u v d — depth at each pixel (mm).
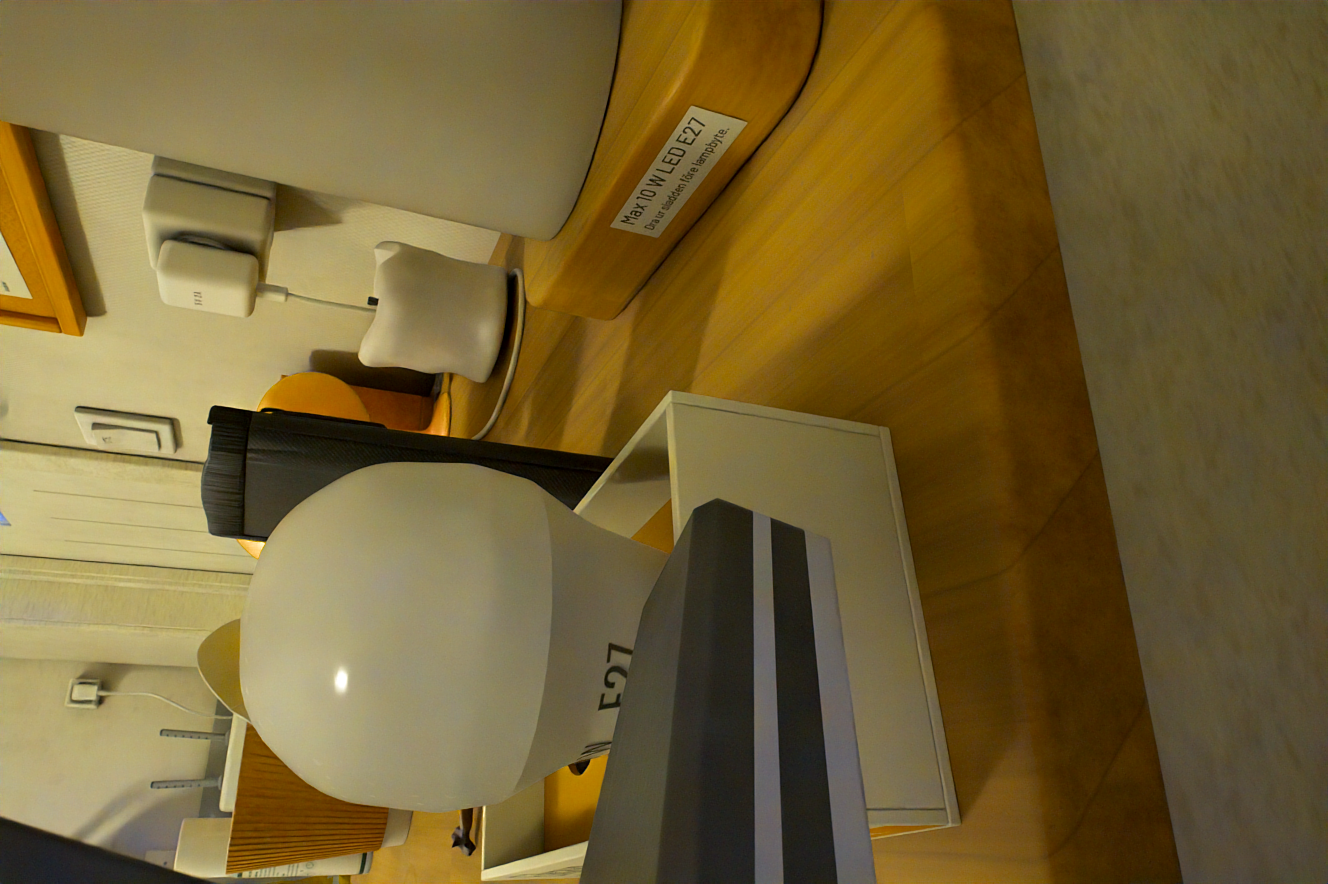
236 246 546
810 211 219
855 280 197
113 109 255
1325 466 204
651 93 240
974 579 151
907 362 176
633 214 278
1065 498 153
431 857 541
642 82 249
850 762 72
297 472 256
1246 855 157
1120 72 227
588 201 285
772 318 230
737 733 70
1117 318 193
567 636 143
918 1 189
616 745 92
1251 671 173
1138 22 238
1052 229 176
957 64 182
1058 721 136
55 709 2232
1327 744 174
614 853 75
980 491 152
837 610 89
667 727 73
